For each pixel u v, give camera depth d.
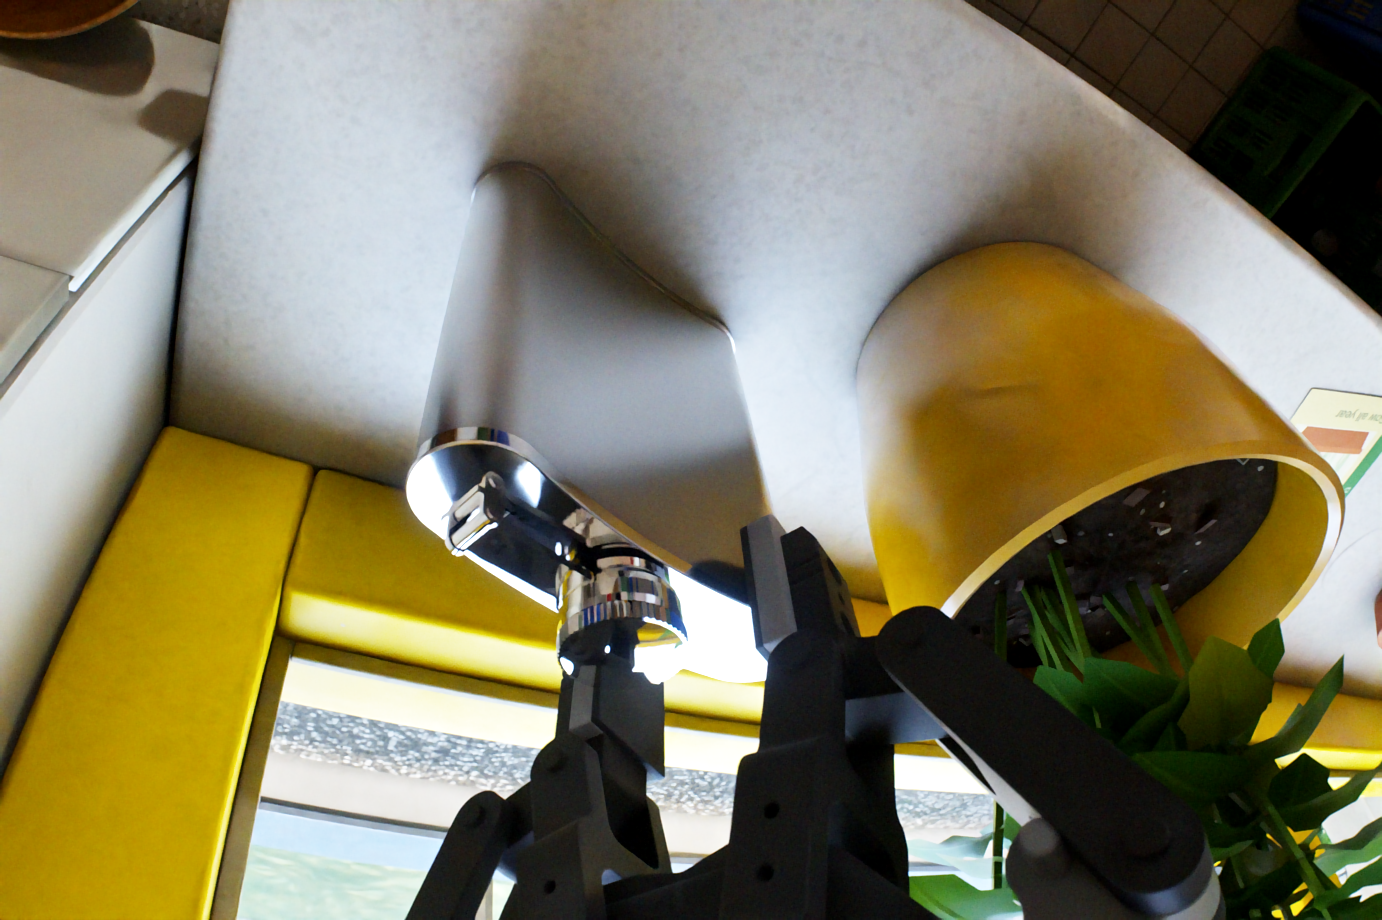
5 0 0.186
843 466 0.301
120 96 0.201
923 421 0.203
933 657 0.115
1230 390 0.169
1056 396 0.176
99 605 0.196
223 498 0.241
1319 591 0.419
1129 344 0.181
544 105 0.202
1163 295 0.264
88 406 0.177
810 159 0.221
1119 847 0.079
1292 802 0.146
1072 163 0.228
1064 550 0.202
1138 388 0.169
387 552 0.258
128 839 0.160
